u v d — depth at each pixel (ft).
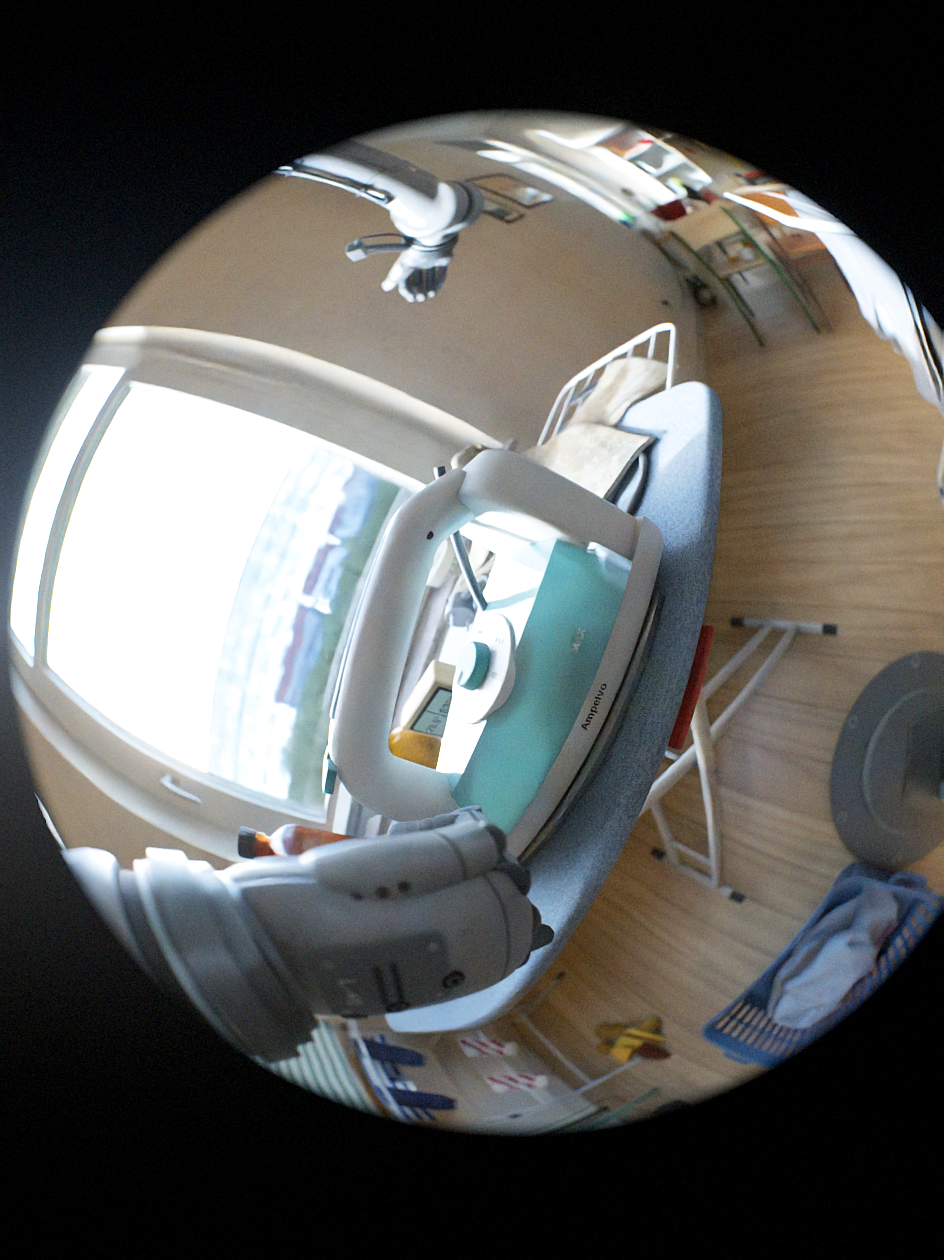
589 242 2.949
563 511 0.541
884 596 1.638
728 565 3.377
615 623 0.567
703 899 2.098
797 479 2.684
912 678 1.172
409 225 0.422
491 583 0.736
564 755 0.575
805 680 2.242
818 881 1.271
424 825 0.406
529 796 0.565
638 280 3.547
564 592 0.552
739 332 3.632
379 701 0.499
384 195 0.247
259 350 1.441
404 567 0.509
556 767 0.575
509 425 2.554
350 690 0.483
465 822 0.318
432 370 2.162
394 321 1.908
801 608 2.461
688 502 0.631
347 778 0.475
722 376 3.960
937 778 0.565
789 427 2.795
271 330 1.367
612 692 0.594
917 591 1.288
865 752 1.404
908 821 0.669
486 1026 2.391
